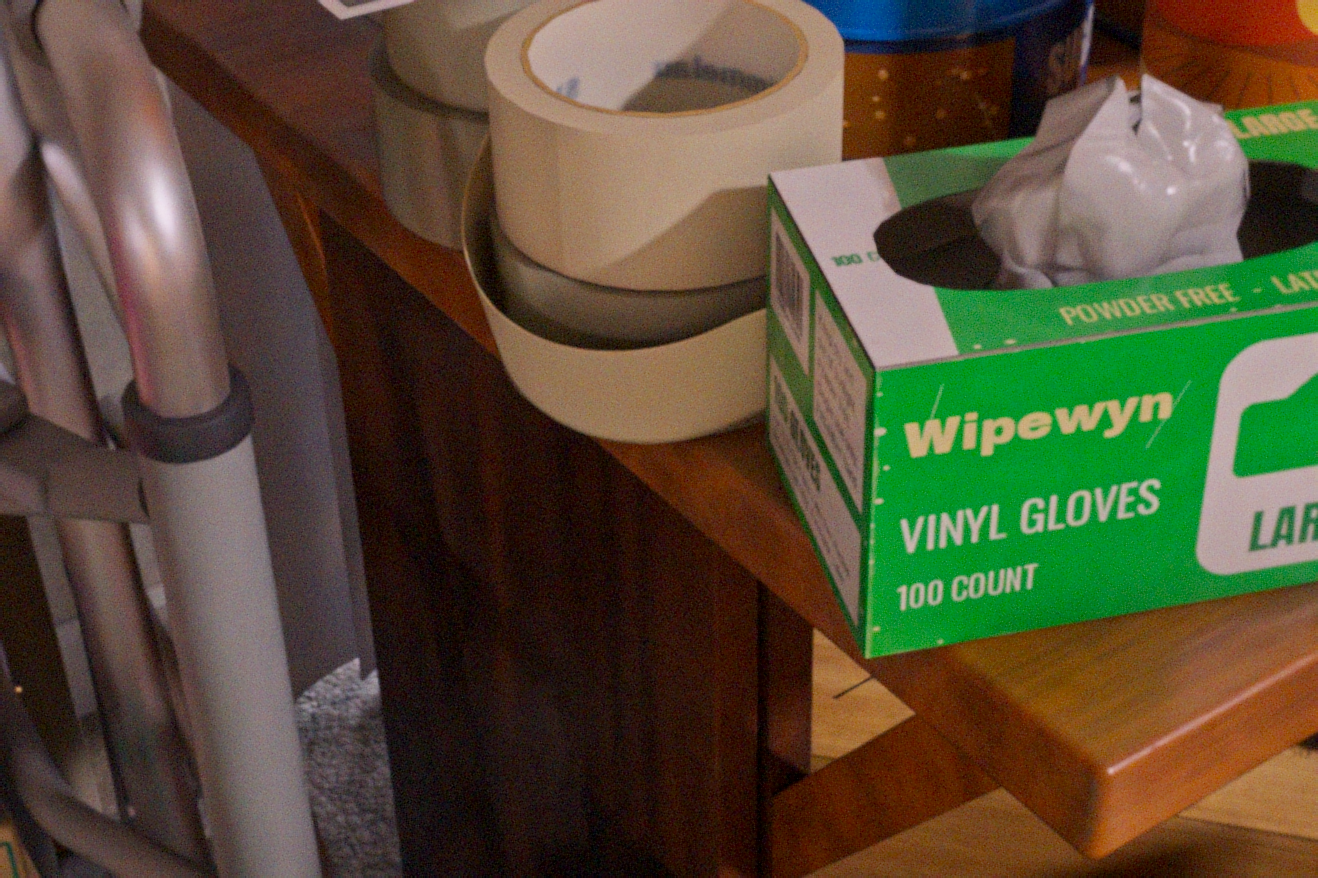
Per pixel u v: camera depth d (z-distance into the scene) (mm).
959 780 781
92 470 648
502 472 948
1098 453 550
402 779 1203
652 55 678
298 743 698
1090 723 551
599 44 671
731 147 602
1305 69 664
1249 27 660
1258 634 576
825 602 617
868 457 537
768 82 668
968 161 597
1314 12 654
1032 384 533
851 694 1077
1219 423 553
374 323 1008
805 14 653
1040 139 558
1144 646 573
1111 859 1030
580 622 936
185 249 591
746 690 864
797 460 609
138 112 589
